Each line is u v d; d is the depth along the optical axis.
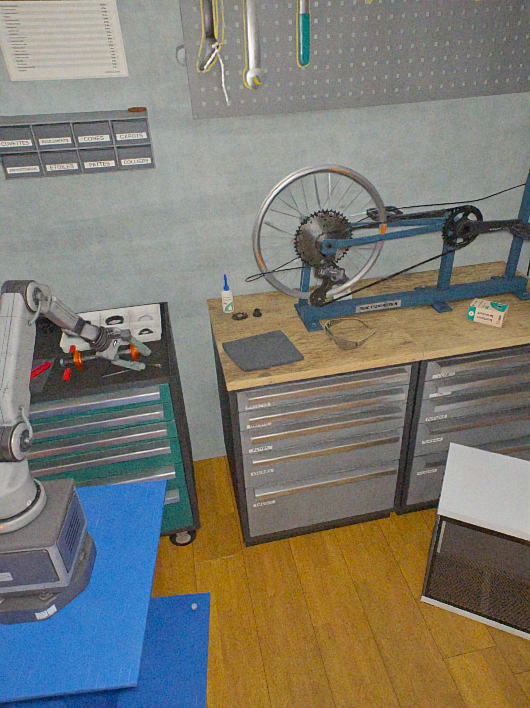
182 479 1.703
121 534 1.251
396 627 1.661
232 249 1.817
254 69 1.492
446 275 1.736
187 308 1.900
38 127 1.359
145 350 1.472
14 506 0.999
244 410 1.526
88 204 1.637
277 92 1.570
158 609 1.724
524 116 1.796
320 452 1.640
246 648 1.622
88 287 1.778
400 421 1.692
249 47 1.464
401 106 1.687
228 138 1.623
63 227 1.658
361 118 1.679
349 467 1.756
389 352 1.548
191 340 1.975
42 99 1.467
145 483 1.384
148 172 1.625
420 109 1.705
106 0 1.380
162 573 1.847
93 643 1.039
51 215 1.631
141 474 1.634
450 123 1.751
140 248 1.745
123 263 1.760
